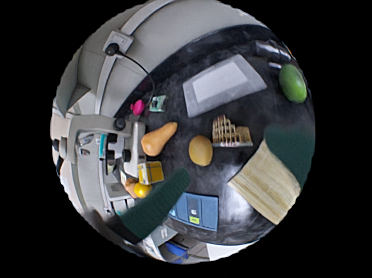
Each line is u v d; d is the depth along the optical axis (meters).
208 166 0.168
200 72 0.227
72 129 0.126
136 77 0.318
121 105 0.502
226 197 0.130
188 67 0.263
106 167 0.184
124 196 0.478
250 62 0.138
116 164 0.606
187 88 0.245
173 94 0.279
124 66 0.245
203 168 0.174
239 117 0.148
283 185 0.064
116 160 0.614
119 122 0.245
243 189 0.108
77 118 0.145
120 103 0.502
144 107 0.397
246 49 0.142
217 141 0.159
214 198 0.138
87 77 0.210
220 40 0.159
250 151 0.126
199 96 0.205
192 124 0.212
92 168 0.582
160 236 0.439
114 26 0.068
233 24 0.097
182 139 0.222
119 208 0.399
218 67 0.192
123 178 0.457
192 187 0.179
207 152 0.138
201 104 0.206
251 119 0.133
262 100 0.122
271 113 0.109
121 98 0.450
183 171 0.082
